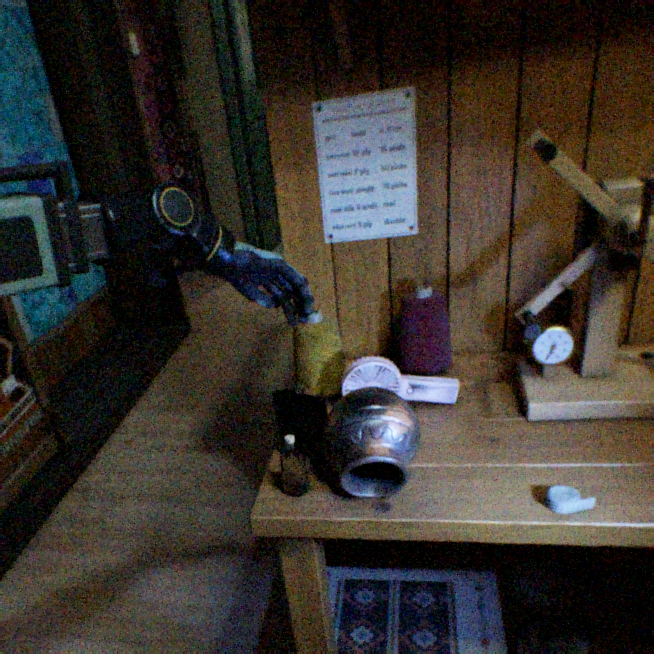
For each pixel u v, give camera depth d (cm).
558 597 132.8
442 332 121.9
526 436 103.8
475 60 104.6
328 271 129.9
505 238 118.9
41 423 245.5
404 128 112.4
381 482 96.2
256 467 240.0
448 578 148.7
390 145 114.4
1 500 219.5
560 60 102.1
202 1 371.6
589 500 85.9
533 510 88.5
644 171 108.1
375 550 169.5
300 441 107.5
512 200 116.5
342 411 92.9
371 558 171.4
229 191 429.3
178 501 229.4
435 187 116.7
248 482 232.5
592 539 85.8
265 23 108.3
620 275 99.1
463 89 107.3
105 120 317.1
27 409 235.4
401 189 118.1
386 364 111.4
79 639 180.1
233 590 186.8
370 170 117.4
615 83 102.2
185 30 381.9
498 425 107.8
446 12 102.0
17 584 204.7
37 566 210.8
